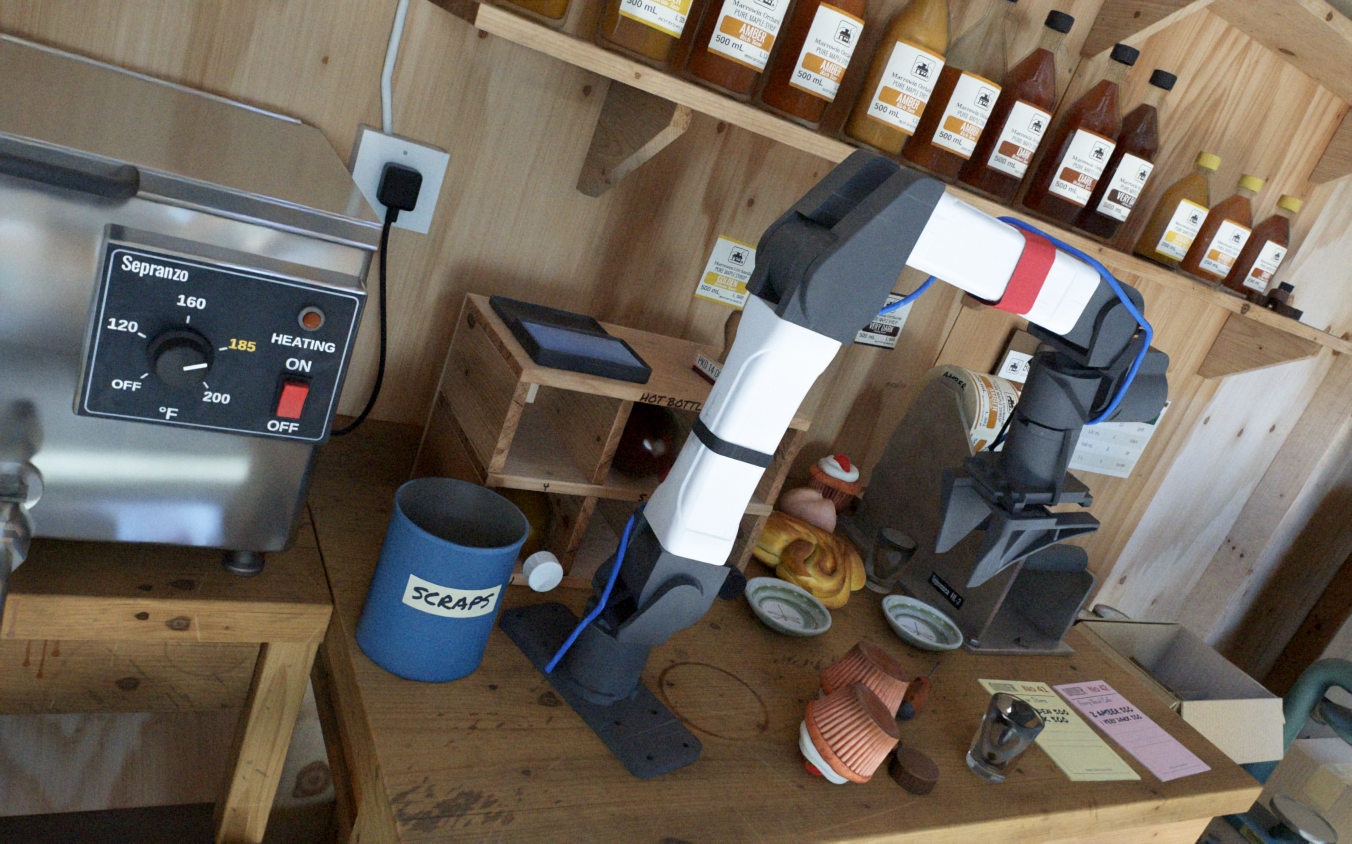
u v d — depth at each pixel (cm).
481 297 94.7
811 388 138.9
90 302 60.6
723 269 123.2
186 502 71.3
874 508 130.9
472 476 86.7
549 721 75.3
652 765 73.4
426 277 106.9
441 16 95.6
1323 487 241.5
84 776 87.0
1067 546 119.5
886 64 105.7
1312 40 133.3
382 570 73.0
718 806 73.5
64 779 86.0
